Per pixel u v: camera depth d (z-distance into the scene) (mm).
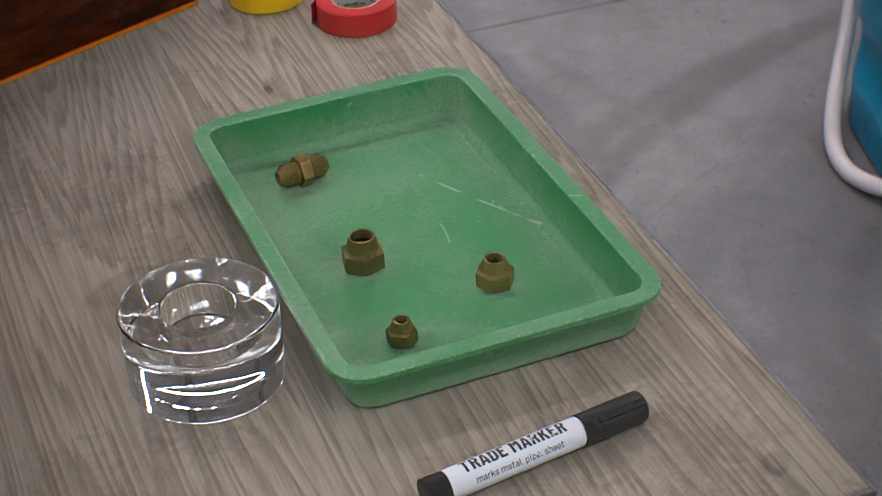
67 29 1270
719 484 870
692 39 2978
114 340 986
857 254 2422
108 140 1176
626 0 3110
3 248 1069
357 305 1001
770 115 2753
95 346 982
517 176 1100
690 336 973
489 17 3067
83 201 1112
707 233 2478
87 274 1042
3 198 1118
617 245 989
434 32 1293
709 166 2629
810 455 885
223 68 1257
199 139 1104
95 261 1054
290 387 946
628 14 3063
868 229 2474
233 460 897
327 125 1148
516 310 992
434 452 898
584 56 2935
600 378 945
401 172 1121
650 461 886
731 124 2732
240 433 915
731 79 2855
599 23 3037
